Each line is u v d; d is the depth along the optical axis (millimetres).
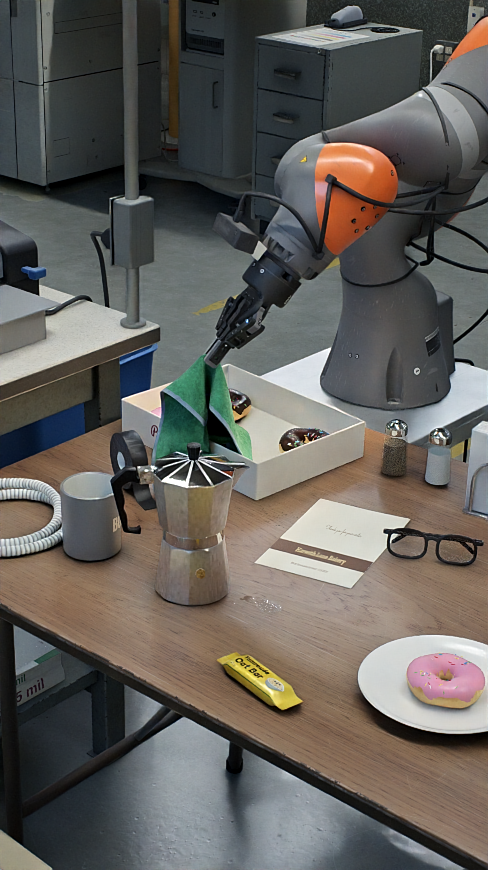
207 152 6220
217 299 5181
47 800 2303
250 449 2268
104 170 6713
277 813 2691
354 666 1791
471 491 2139
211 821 2667
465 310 5127
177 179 6308
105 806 2699
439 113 2136
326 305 5146
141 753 2843
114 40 6359
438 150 2141
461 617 1897
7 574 1973
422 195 2568
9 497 2159
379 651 1788
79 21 6180
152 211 2411
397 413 2670
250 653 1812
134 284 2450
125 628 1858
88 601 1915
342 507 2163
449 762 1626
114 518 1995
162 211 6143
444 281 5403
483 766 1620
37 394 2405
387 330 2659
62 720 2934
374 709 1712
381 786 1586
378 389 2681
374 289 2632
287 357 4701
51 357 2349
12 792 2237
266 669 1745
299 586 1959
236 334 2121
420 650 1804
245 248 2062
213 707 1709
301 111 5502
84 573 1979
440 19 6993
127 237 2394
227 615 1890
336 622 1880
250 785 2762
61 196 6315
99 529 1987
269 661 1797
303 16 6256
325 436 2244
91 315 2525
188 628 1861
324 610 1906
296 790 2751
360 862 2578
